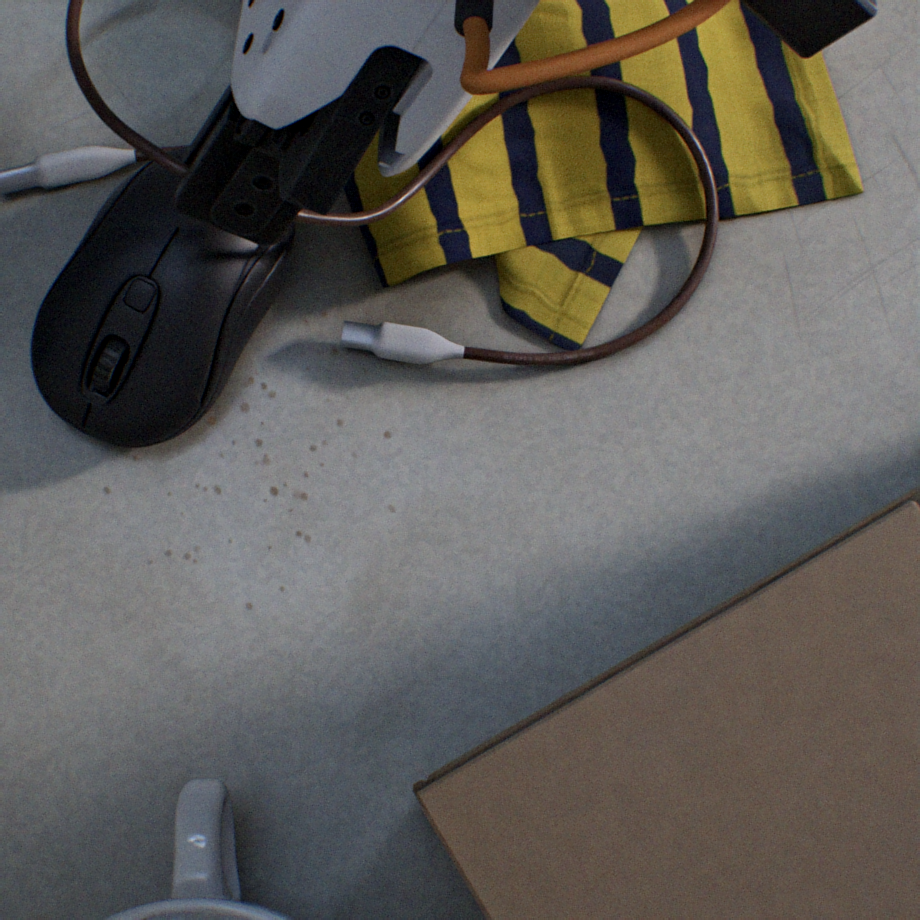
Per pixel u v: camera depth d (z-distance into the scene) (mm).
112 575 573
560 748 427
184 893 493
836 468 582
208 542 575
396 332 579
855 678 431
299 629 570
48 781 560
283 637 569
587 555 576
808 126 603
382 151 464
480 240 583
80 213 596
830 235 597
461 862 422
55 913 552
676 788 426
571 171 593
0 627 569
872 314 592
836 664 432
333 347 588
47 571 573
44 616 570
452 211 579
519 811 425
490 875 422
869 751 428
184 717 564
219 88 605
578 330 588
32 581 572
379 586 573
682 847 423
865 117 605
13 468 579
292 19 427
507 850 423
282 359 587
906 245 597
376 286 592
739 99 602
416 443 582
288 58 430
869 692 431
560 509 578
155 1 610
